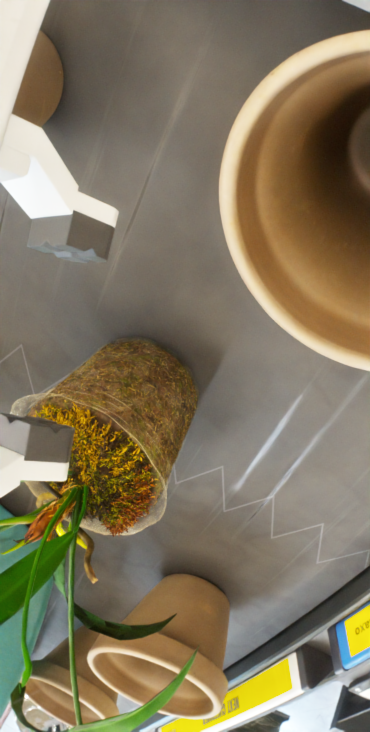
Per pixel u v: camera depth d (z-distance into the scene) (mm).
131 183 309
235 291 322
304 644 467
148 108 281
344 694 775
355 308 216
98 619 336
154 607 450
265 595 467
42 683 599
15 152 132
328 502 382
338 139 241
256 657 511
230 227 192
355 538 391
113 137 298
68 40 274
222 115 270
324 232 230
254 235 202
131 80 276
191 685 466
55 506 300
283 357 334
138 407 314
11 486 145
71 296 369
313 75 169
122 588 546
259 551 436
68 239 150
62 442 157
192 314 342
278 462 379
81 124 300
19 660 439
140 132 291
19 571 250
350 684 497
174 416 339
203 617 446
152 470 312
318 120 211
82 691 529
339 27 225
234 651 540
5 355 423
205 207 301
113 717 207
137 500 314
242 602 484
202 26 247
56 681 530
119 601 564
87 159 311
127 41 264
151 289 343
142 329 361
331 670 455
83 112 295
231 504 418
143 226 321
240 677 519
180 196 303
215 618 453
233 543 442
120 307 359
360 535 388
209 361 355
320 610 441
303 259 218
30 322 395
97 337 379
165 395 336
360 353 201
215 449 394
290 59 156
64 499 306
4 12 114
